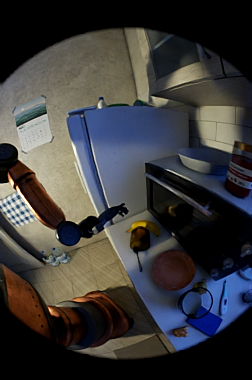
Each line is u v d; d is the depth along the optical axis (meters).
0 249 0.558
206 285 0.193
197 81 0.128
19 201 0.638
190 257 0.288
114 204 0.486
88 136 0.317
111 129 0.325
